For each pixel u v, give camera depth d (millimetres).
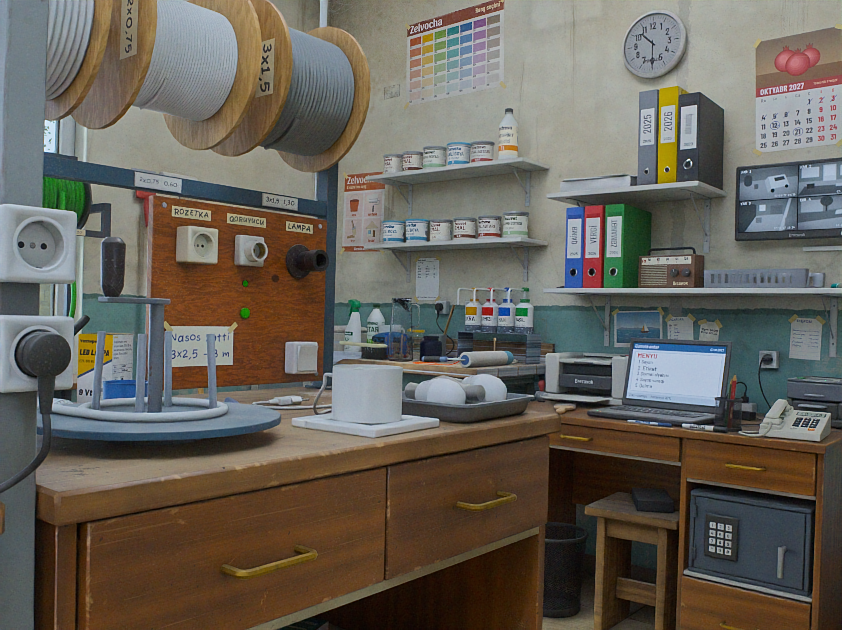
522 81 3641
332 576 936
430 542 1077
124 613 731
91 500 701
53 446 901
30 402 687
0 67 672
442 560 1100
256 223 1502
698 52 3118
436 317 3942
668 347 2835
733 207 3024
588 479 3332
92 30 1161
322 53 1525
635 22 3245
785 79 2906
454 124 3888
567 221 3151
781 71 2915
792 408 2438
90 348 1275
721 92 3058
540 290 3564
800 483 2229
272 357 1539
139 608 743
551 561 3083
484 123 3774
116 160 3498
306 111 1506
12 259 636
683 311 3144
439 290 3932
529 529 1273
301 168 1674
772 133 2934
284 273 1557
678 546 2686
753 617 2303
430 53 3991
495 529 1196
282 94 1410
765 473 2290
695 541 2442
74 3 1135
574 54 3471
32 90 683
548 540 2845
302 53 1478
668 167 2913
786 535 2272
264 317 1522
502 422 1214
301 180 4329
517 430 1229
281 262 1551
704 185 2856
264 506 856
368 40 4269
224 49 1359
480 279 3775
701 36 3111
